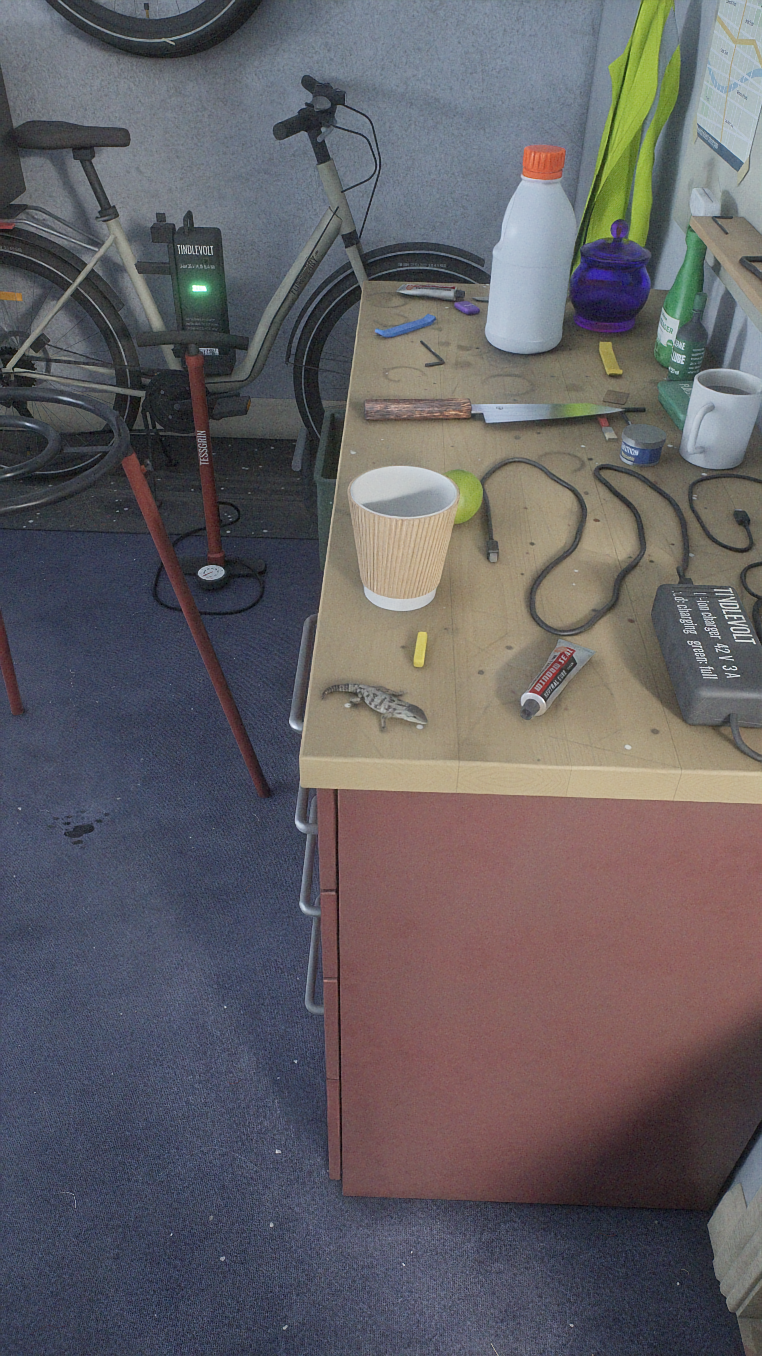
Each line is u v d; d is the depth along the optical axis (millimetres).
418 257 2429
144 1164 1361
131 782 1934
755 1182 1185
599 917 897
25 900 1706
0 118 2364
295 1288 1246
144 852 1795
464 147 2596
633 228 1706
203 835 1830
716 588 880
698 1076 1080
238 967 1609
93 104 2555
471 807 804
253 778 1872
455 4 2394
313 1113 1422
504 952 937
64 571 2517
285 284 2475
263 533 2679
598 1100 1123
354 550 996
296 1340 1202
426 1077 1099
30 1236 1287
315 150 2281
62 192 2696
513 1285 1254
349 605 920
